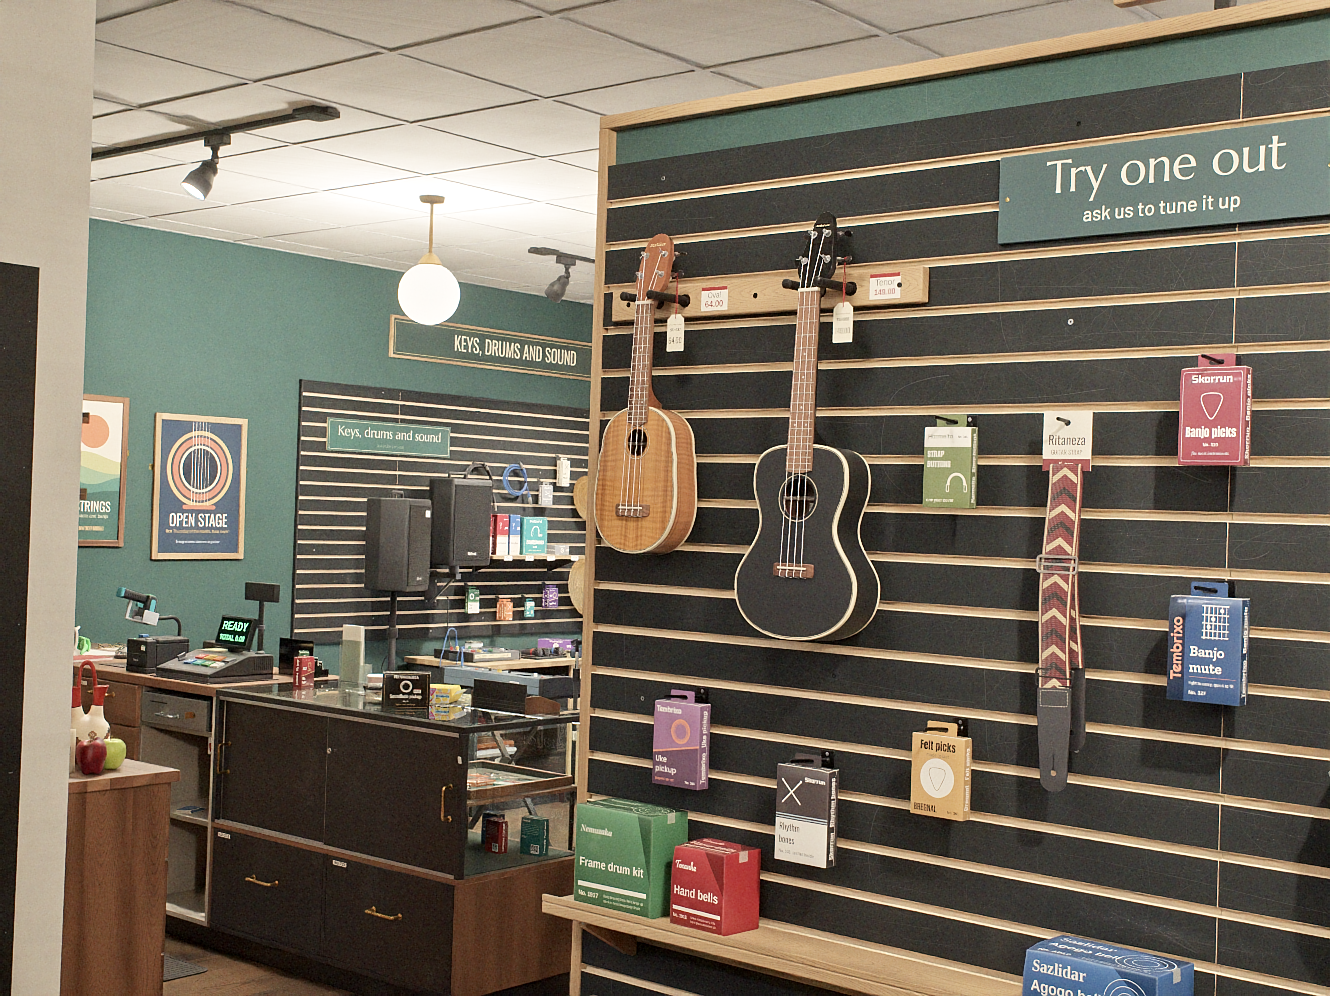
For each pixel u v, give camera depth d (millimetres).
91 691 6538
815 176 2776
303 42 4702
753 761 2805
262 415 8534
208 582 8309
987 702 2527
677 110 2947
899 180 2654
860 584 2566
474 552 9199
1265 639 2262
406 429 9225
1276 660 2252
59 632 4107
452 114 5505
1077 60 2485
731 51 4646
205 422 8267
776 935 2718
